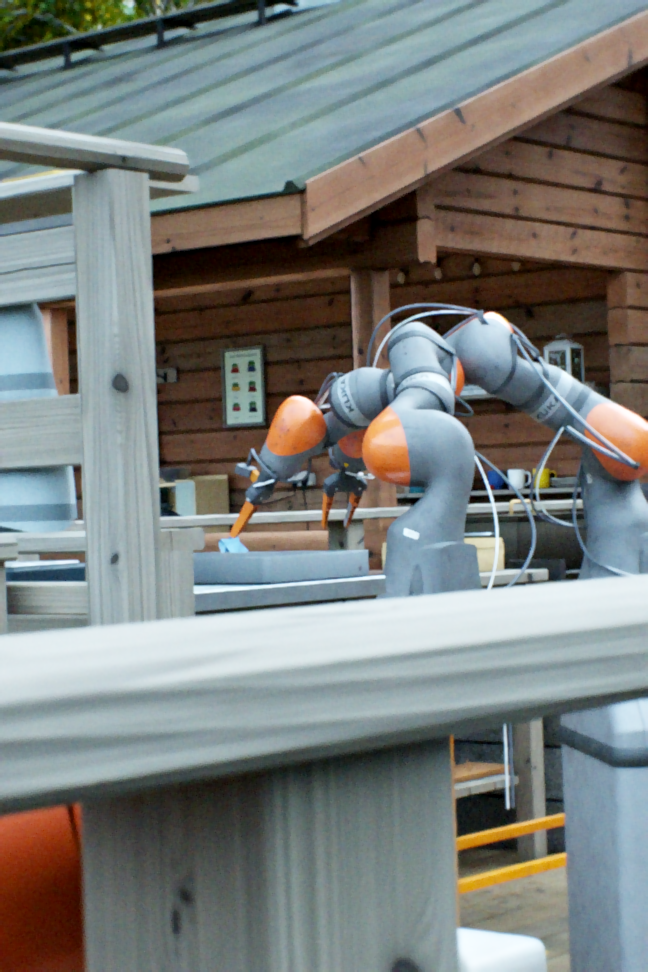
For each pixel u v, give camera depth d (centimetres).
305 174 691.2
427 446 455.7
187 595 295.4
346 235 785.9
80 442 324.3
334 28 1187.0
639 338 943.8
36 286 330.0
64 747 46.0
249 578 342.1
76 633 60.2
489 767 575.0
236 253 841.4
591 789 330.1
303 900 55.1
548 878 552.7
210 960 56.2
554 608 64.4
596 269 932.7
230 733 50.2
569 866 346.1
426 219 788.0
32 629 327.5
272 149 788.9
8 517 338.2
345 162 703.4
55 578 348.0
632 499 519.4
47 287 328.4
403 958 58.3
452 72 853.7
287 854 54.9
